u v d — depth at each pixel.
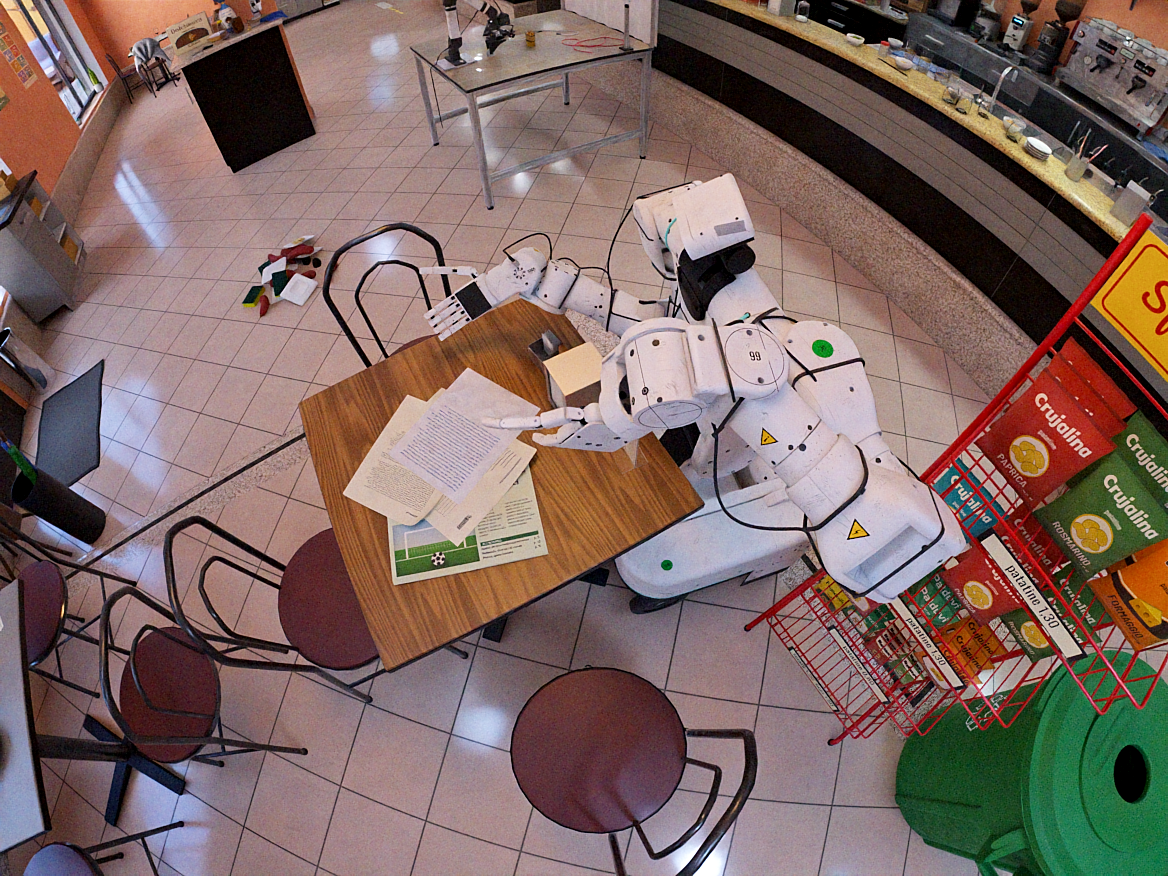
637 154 3.294
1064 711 0.763
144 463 2.157
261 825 1.258
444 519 1.053
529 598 0.974
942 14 2.760
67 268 2.829
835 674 1.516
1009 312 1.944
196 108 4.761
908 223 2.243
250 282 2.803
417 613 0.959
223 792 1.303
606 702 1.113
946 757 1.082
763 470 1.516
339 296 2.672
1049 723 0.770
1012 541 0.743
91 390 2.431
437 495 1.081
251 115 3.341
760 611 1.647
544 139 3.438
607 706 1.108
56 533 1.941
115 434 2.258
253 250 2.975
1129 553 0.483
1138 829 0.585
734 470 1.202
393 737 1.453
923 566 0.508
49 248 2.620
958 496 0.822
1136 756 0.803
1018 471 0.621
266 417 2.275
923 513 0.467
